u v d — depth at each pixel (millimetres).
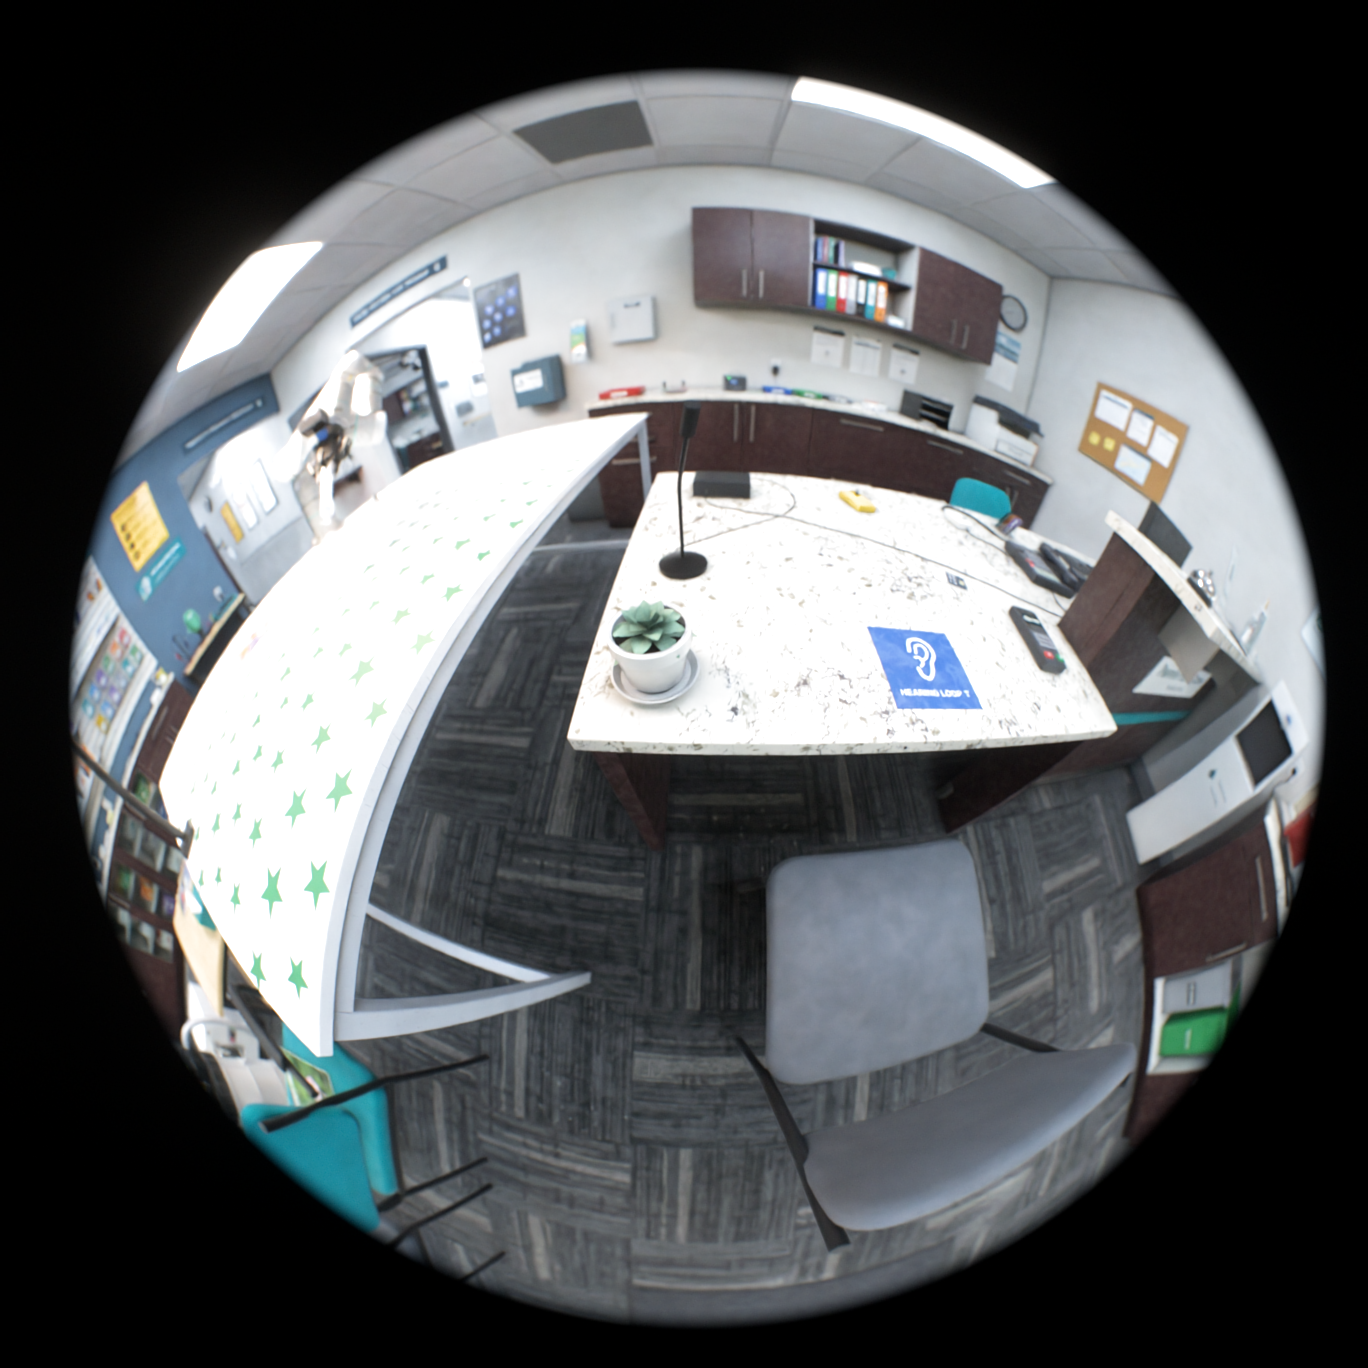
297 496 559
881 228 585
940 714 409
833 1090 524
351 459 1735
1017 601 587
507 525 490
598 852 1006
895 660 467
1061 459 1223
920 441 1511
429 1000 241
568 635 1595
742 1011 713
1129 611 321
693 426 358
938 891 502
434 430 4141
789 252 805
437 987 676
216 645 1029
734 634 501
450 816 1052
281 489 1599
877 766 1157
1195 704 502
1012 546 714
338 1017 105
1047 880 793
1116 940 513
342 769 223
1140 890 571
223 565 2045
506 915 864
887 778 1127
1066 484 1266
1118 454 706
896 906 498
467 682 1438
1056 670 444
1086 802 940
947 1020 345
